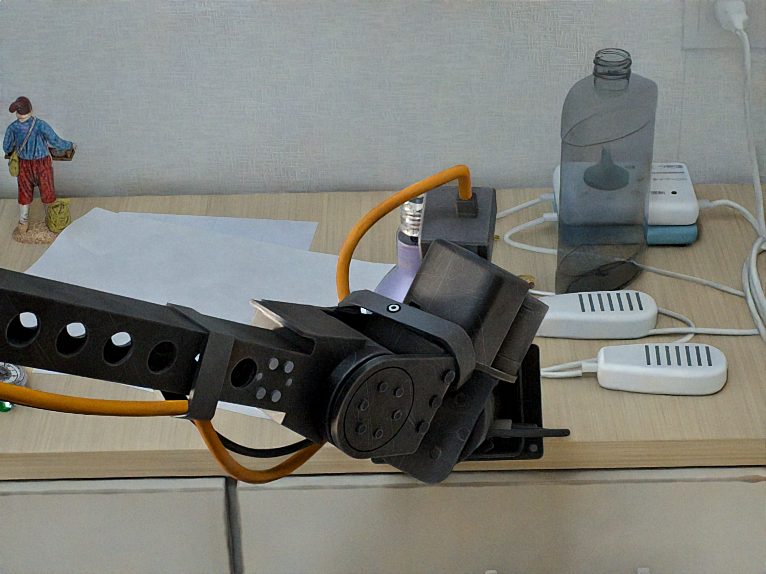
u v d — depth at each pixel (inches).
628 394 47.79
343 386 34.58
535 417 41.50
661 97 56.82
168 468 46.44
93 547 47.40
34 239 55.42
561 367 48.76
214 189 58.54
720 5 54.44
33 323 51.46
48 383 48.83
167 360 33.35
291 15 55.26
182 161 57.98
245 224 56.27
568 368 48.86
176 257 54.53
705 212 56.33
